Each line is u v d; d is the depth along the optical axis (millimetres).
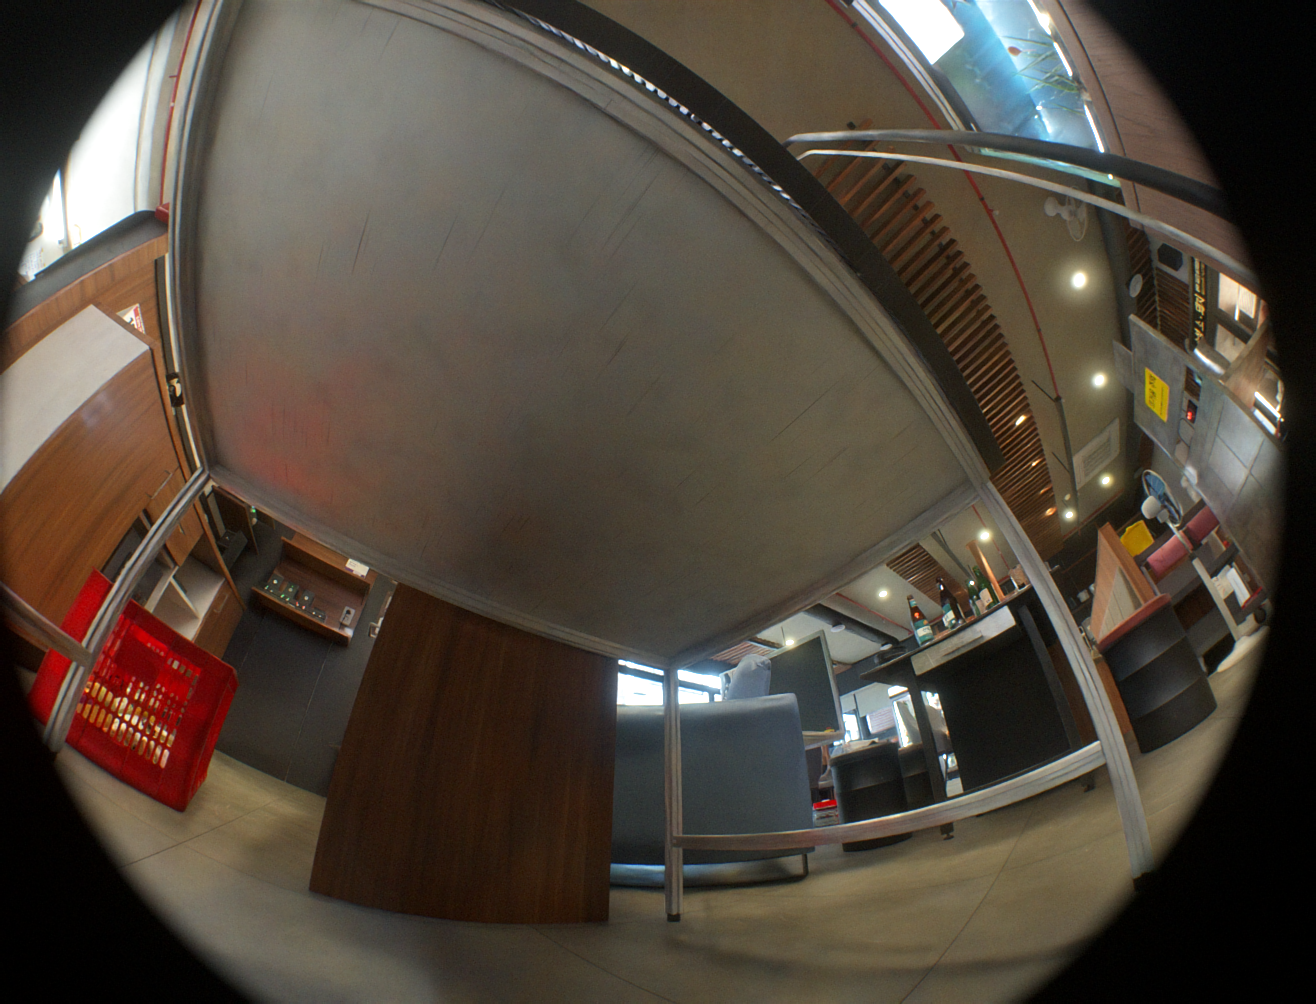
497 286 382
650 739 1204
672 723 904
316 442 530
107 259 402
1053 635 1308
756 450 530
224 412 480
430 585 767
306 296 368
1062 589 992
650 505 608
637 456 542
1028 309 2215
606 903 578
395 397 476
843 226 305
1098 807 341
